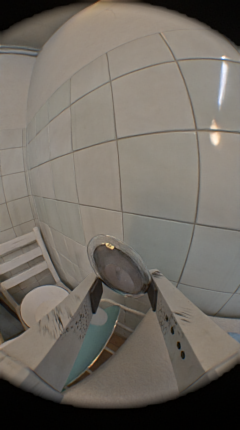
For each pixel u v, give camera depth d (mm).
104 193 294
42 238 766
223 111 97
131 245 285
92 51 171
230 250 141
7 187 556
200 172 157
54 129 362
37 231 678
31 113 476
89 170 305
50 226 588
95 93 225
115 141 237
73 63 223
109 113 223
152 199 224
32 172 586
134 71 154
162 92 145
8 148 517
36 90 406
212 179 146
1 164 503
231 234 139
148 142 197
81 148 303
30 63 367
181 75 110
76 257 495
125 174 245
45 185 501
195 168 160
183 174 176
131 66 149
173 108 148
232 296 133
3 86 328
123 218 279
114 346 527
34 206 696
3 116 426
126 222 276
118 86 187
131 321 404
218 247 158
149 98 164
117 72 172
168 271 236
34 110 447
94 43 152
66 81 266
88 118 261
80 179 336
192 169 164
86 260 445
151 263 261
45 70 323
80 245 438
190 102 127
